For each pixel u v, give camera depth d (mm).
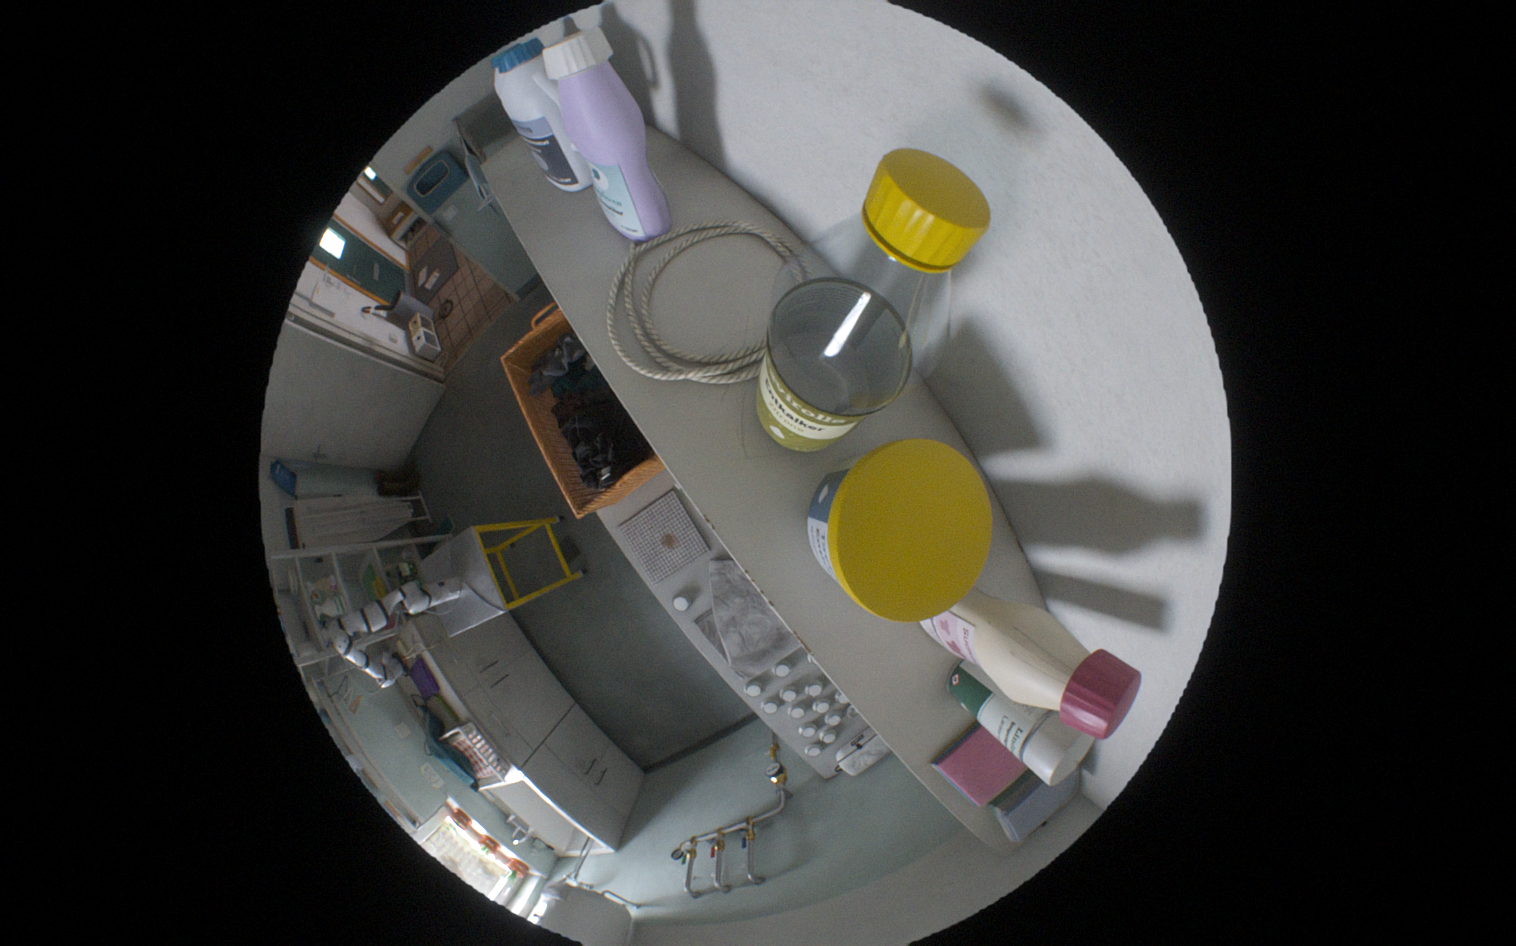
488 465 2051
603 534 2030
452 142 655
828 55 107
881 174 65
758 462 322
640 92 279
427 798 651
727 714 1975
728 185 337
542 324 905
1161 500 110
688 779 1592
